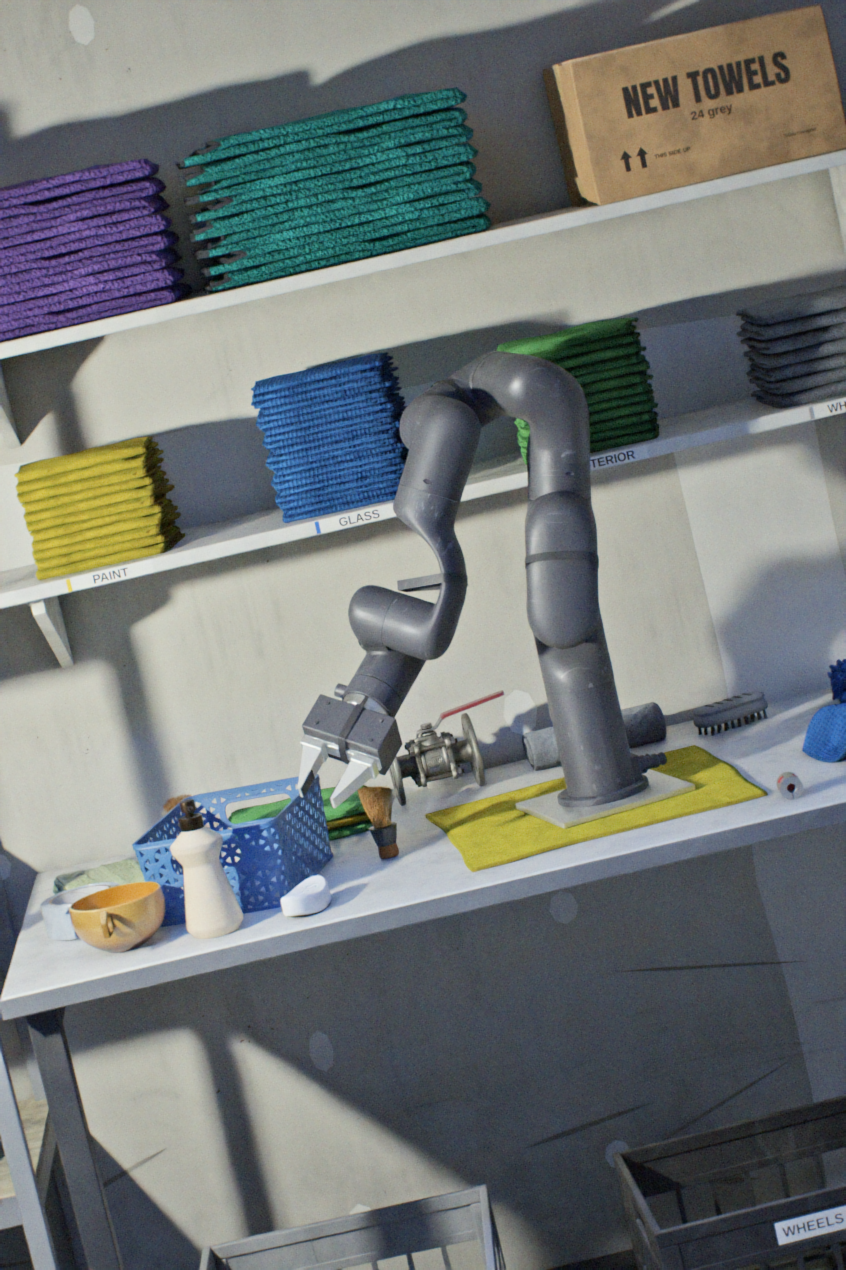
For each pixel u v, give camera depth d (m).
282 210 4.153
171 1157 4.602
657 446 4.192
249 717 4.515
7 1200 4.124
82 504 4.191
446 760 4.391
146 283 4.138
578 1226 4.657
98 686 4.495
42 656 4.484
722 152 4.156
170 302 4.150
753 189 4.452
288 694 4.514
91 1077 4.577
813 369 4.230
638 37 4.411
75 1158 3.891
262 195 4.144
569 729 4.080
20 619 4.474
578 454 4.026
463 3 4.389
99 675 4.493
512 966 4.593
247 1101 4.597
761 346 4.251
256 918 3.928
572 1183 4.647
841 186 4.389
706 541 4.520
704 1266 4.043
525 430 4.238
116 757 4.512
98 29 4.363
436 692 4.527
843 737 4.102
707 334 4.477
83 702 4.497
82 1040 4.568
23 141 4.378
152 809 4.526
